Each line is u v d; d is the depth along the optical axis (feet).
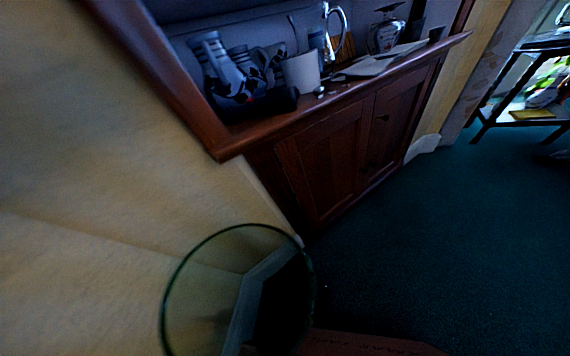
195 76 1.624
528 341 1.620
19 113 0.569
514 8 2.178
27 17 0.490
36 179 0.675
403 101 2.150
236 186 1.320
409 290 2.130
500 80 3.461
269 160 1.286
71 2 0.516
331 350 1.144
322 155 1.739
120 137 0.755
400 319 1.947
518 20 2.246
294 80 1.376
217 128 0.946
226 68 1.230
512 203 2.652
